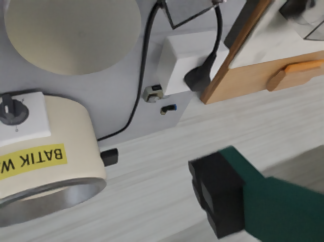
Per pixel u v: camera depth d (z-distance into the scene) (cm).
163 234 49.2
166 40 30.1
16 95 29.3
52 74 28.4
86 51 24.9
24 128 25.4
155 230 49.2
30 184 23.5
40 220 46.1
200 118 65.9
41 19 19.8
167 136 61.0
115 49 26.2
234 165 6.0
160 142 59.7
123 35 24.8
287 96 77.3
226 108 69.6
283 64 63.0
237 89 66.5
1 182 23.2
